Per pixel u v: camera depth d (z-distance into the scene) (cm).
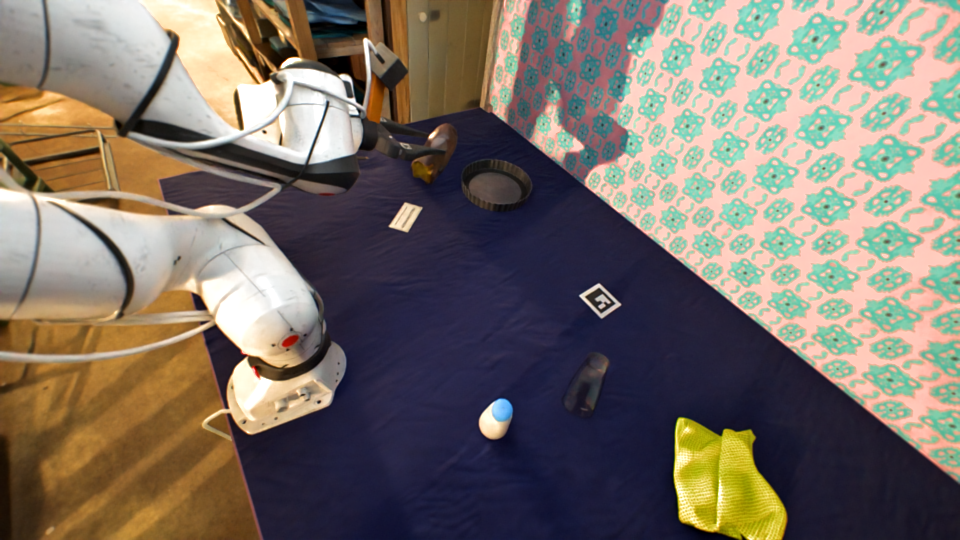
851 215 72.5
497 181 121.5
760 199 84.5
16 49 24.3
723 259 97.6
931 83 58.0
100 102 29.8
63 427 126.8
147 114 31.2
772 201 82.7
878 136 65.1
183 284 42.1
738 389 83.0
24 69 25.4
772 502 65.9
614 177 115.7
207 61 308.3
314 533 56.2
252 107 47.2
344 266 90.2
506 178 123.3
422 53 178.1
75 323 31.8
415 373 74.9
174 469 123.4
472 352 79.8
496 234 105.1
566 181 127.3
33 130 223.0
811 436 78.0
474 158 128.7
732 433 72.9
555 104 123.3
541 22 114.3
